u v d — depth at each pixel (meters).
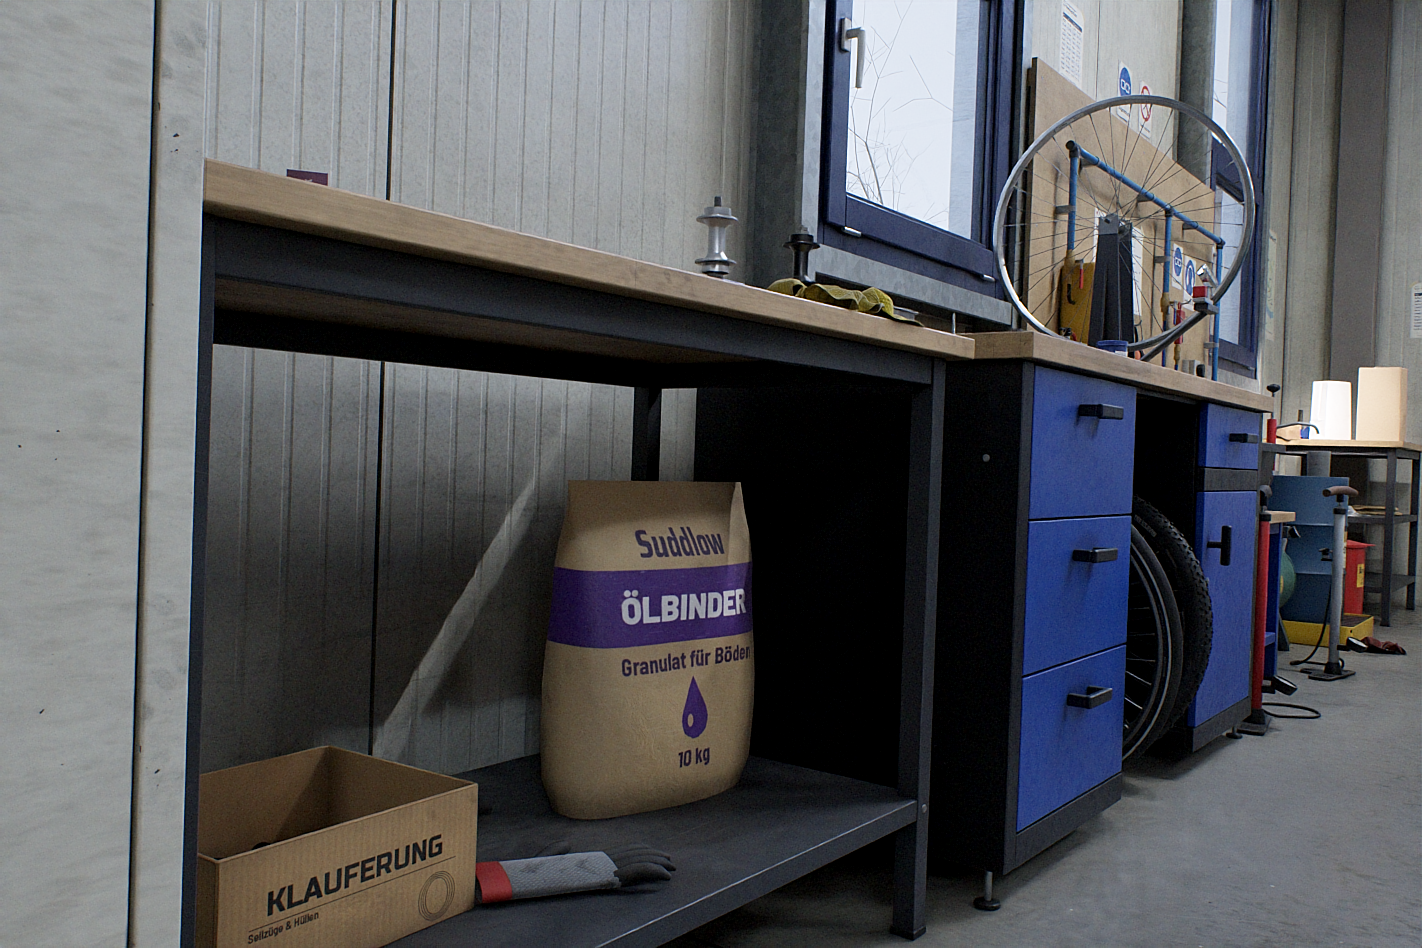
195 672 0.785
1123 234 2.830
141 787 0.526
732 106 2.427
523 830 1.452
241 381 1.575
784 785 1.693
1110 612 2.084
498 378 1.941
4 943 0.483
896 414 1.867
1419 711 3.407
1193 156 4.854
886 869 1.927
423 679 1.839
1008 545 1.748
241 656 1.591
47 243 0.487
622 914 1.199
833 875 1.891
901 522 1.859
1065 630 1.909
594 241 2.114
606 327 1.101
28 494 0.484
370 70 1.720
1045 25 3.734
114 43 0.505
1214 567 2.641
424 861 1.141
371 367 1.740
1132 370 2.071
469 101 1.871
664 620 1.548
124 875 0.522
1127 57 4.368
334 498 1.697
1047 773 1.868
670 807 1.568
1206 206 4.686
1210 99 4.777
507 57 1.931
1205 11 4.831
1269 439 4.934
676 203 2.294
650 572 1.533
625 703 1.497
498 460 1.947
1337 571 3.938
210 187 0.749
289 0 1.611
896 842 1.662
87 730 0.507
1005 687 1.749
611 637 1.494
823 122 2.497
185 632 0.539
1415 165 6.272
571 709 1.502
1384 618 5.361
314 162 1.651
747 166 2.477
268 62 1.590
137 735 0.527
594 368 1.867
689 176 2.323
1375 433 5.410
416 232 0.880
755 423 2.037
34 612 0.488
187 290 0.534
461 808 1.181
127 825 0.522
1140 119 4.504
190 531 0.540
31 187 0.481
